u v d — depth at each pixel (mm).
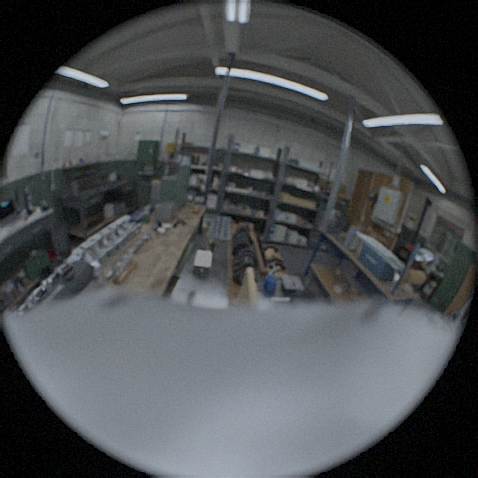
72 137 1675
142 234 1211
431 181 2490
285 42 1149
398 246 3977
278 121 2945
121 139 3023
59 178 1719
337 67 1925
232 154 3317
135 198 3677
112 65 1143
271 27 1192
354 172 3370
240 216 3913
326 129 2974
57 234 1621
